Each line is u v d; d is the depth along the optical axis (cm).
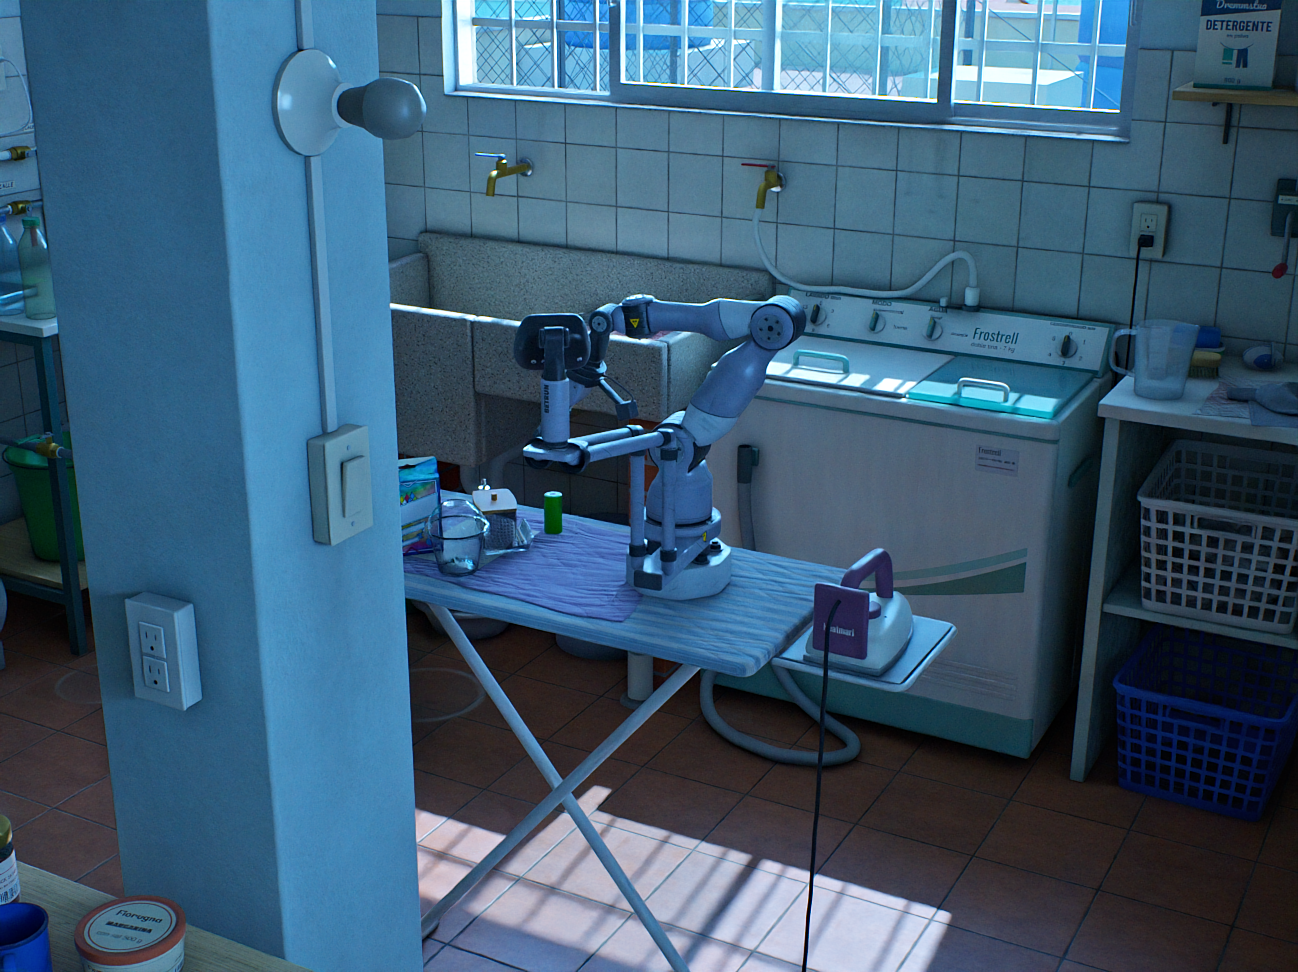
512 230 447.6
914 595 367.3
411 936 210.0
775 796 357.1
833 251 405.0
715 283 418.1
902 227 394.7
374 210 179.6
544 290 443.1
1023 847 338.3
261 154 162.6
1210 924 313.3
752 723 388.2
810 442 368.5
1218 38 336.3
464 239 451.2
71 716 390.8
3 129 440.2
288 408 172.3
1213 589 342.3
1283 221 347.0
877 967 300.7
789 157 403.3
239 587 173.9
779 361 379.5
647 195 424.9
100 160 165.6
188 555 176.2
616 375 374.0
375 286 181.9
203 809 187.1
